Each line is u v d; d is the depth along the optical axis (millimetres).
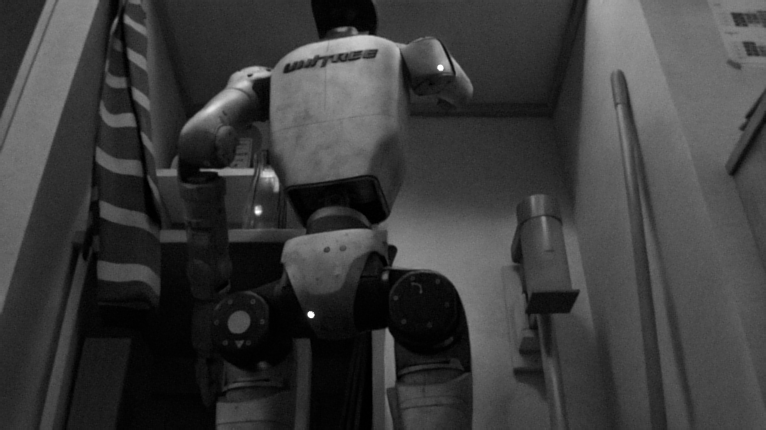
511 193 1902
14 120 1179
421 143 1990
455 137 2004
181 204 1749
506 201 1888
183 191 1057
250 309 955
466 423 875
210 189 1055
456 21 1816
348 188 1056
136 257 1074
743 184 1087
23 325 1047
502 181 1923
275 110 1114
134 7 1430
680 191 1202
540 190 1909
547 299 1457
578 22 1778
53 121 1178
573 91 1849
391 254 1327
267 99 1196
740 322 996
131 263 1065
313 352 1587
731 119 1209
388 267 970
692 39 1318
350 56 1131
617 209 1523
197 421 1548
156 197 1166
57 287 1171
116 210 1104
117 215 1100
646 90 1348
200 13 1775
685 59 1288
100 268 1032
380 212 1099
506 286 1722
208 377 1130
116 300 1017
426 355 960
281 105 1113
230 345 940
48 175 1139
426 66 1162
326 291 929
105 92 1226
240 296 965
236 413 914
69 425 1091
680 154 1200
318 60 1143
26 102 1201
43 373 1111
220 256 1101
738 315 1003
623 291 1486
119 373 1142
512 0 1765
